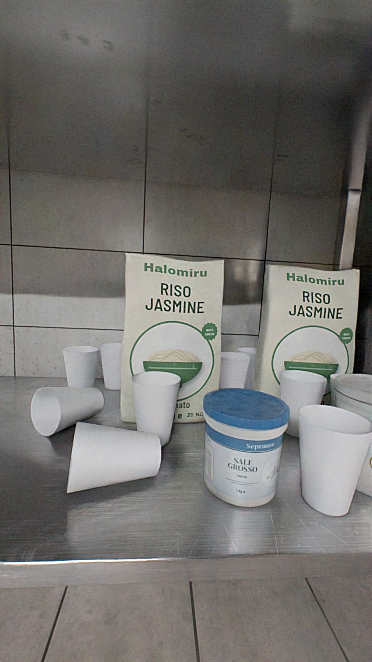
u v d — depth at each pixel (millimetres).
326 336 620
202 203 883
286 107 493
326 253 934
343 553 308
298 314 617
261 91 458
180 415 593
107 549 298
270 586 464
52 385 796
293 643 389
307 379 611
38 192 842
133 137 612
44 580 283
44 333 895
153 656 367
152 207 873
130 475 384
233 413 366
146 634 391
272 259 923
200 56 397
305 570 306
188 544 309
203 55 395
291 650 381
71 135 616
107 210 864
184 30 359
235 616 418
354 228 844
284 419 360
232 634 396
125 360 569
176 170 763
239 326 943
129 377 572
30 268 868
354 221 842
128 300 561
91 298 893
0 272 862
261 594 451
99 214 863
